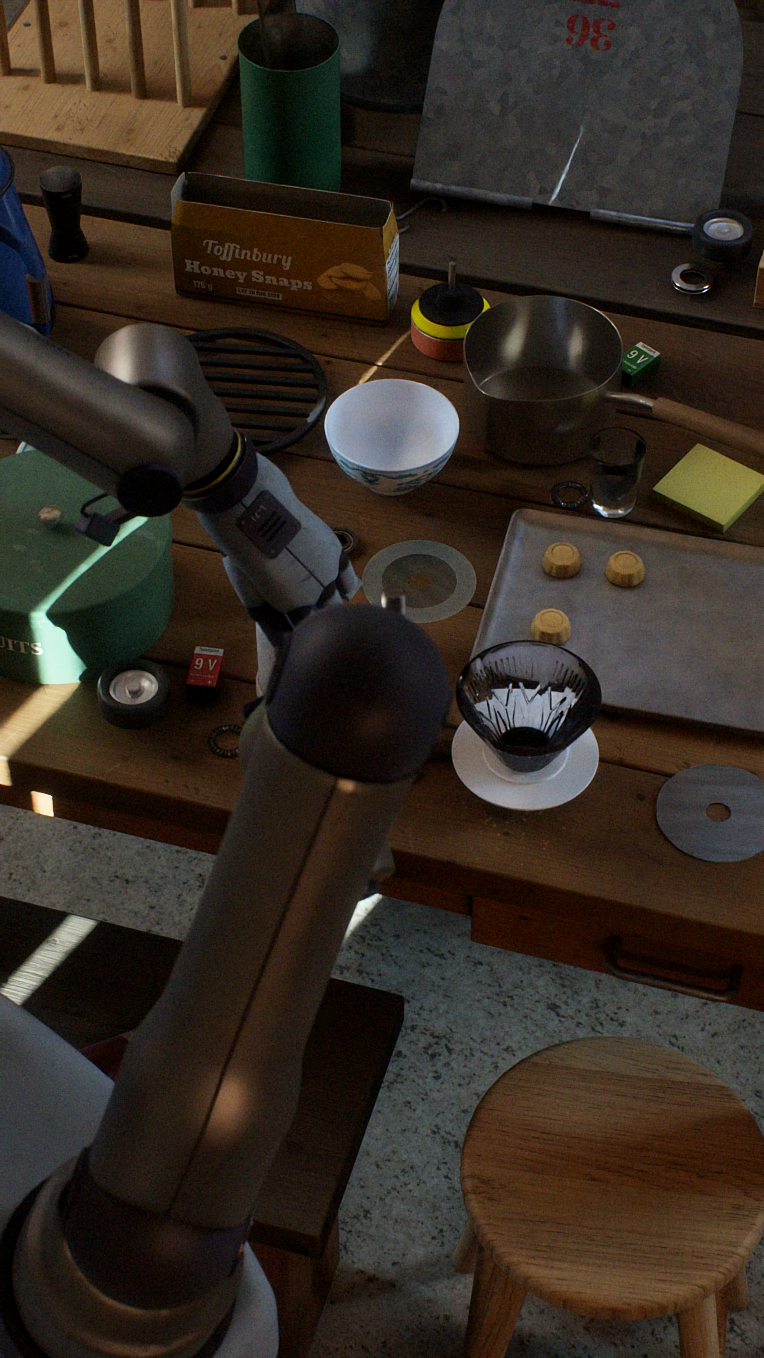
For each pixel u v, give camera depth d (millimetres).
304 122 2499
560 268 2517
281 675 1300
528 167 2560
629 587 2169
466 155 2565
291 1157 2146
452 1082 2726
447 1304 2548
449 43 2557
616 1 2538
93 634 2071
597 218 2548
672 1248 2095
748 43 2778
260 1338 1649
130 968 2281
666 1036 2763
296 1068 1415
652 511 2238
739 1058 2743
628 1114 2184
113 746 2059
